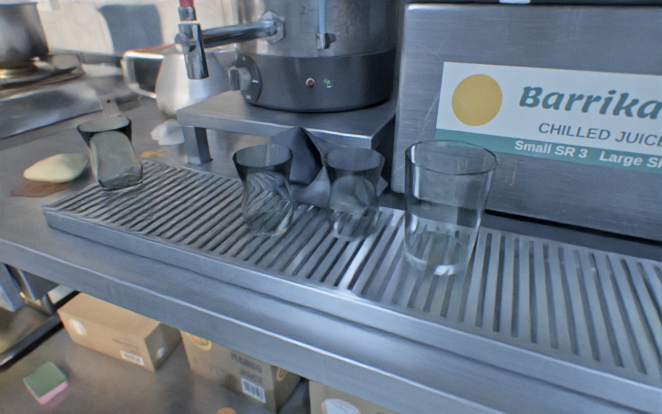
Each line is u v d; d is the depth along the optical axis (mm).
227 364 948
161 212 421
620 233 396
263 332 313
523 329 278
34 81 743
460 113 400
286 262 348
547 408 255
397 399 285
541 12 337
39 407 967
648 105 336
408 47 392
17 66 745
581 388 260
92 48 1203
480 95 385
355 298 307
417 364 285
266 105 552
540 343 267
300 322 320
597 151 367
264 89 540
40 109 693
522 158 397
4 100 640
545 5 335
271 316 326
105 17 1129
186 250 365
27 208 484
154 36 1092
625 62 330
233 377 963
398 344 300
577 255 372
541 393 264
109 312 1072
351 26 496
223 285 360
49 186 535
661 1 303
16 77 691
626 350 262
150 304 362
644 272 336
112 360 1087
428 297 341
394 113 550
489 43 362
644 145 351
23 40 711
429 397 271
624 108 344
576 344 269
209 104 590
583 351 261
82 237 428
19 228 444
